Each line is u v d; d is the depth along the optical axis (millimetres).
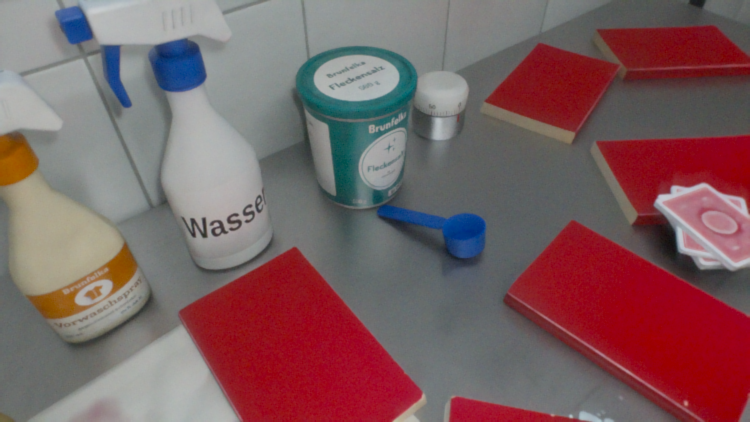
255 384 376
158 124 483
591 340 399
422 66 665
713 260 443
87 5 299
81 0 304
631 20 806
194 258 463
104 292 400
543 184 547
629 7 838
